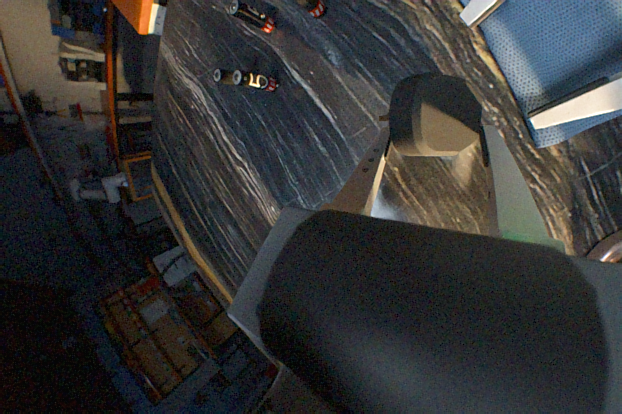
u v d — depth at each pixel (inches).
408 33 4.17
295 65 6.31
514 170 2.63
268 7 5.92
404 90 3.55
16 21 23.91
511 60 2.98
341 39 5.16
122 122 76.09
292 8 5.50
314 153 7.18
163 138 14.87
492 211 2.63
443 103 3.24
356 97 5.63
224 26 7.33
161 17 11.83
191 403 118.50
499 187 2.61
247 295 2.44
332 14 4.96
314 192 7.79
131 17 11.60
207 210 13.82
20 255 65.14
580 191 3.02
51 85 42.32
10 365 40.96
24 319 60.96
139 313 75.17
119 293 70.73
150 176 87.21
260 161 8.90
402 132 3.84
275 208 9.41
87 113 59.53
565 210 3.34
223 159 10.53
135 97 71.54
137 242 113.76
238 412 116.24
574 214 3.21
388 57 4.70
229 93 8.58
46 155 54.71
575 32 2.09
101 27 32.96
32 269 75.70
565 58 2.40
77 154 66.57
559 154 3.14
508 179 2.60
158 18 11.73
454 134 3.51
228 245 13.73
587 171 2.83
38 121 45.31
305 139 7.19
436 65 4.13
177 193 16.58
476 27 3.27
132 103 71.26
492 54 3.32
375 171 4.04
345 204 3.82
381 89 5.15
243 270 13.78
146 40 58.27
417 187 5.56
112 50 37.67
